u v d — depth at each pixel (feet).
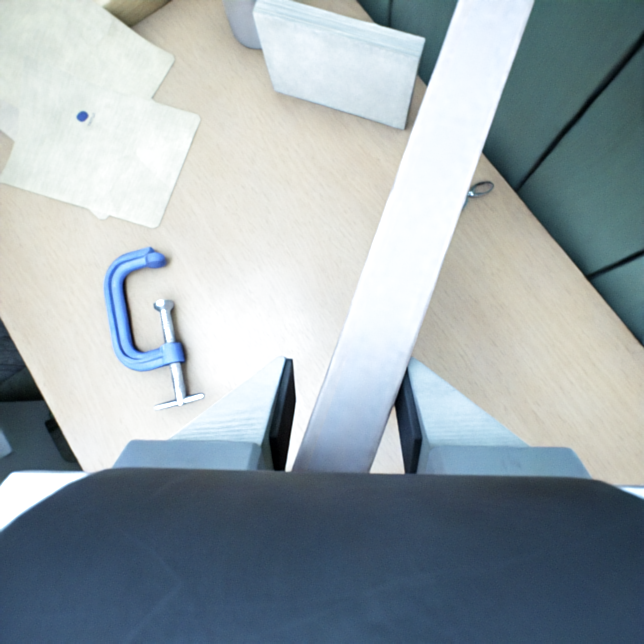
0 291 1.534
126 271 1.465
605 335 1.363
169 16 1.658
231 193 1.528
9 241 1.561
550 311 1.387
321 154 1.526
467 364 1.380
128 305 1.492
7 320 1.515
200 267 1.494
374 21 1.655
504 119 1.341
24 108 1.585
